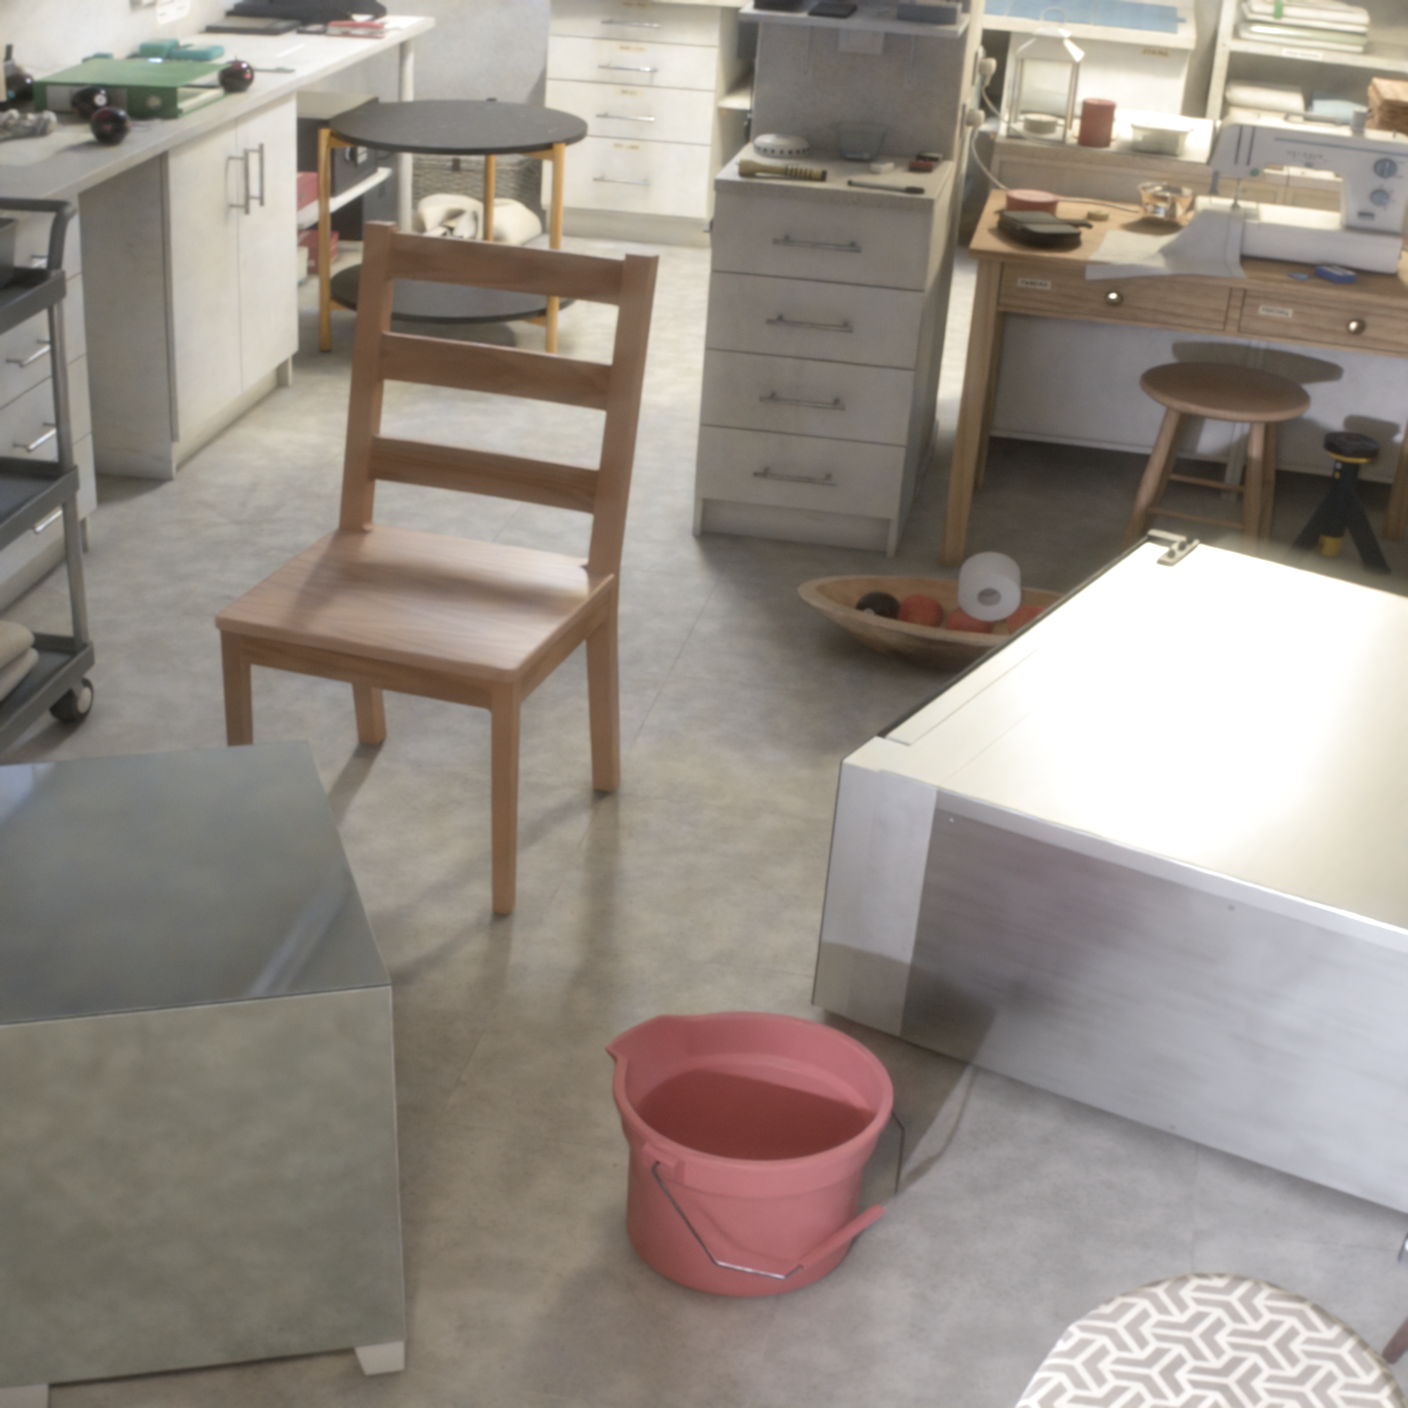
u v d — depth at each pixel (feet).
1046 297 13.281
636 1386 7.489
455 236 21.031
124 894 6.822
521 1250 8.124
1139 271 12.985
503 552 10.666
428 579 10.327
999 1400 7.505
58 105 14.126
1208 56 21.153
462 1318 7.757
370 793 11.236
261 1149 6.694
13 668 11.035
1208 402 13.543
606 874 10.648
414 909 10.262
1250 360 15.196
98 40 16.471
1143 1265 8.209
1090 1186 8.644
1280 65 21.063
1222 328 13.180
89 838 7.117
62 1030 6.231
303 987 6.425
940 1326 7.854
